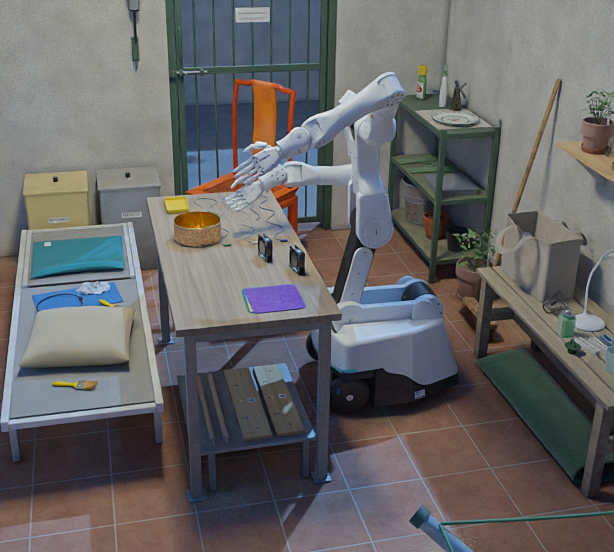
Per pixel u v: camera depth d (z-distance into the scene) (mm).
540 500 3496
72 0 4894
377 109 3219
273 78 8612
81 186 5018
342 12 5292
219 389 3780
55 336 3687
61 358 3629
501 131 4897
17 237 5368
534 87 4492
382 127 3369
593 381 3432
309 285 3439
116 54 5070
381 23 5379
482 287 4308
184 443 3774
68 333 3701
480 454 3751
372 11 5334
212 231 3740
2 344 4470
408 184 5516
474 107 5214
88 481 3538
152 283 5117
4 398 3471
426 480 3590
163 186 5462
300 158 7191
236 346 4504
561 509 3451
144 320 4055
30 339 3721
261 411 3610
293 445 3778
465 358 4449
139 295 4275
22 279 4416
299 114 8343
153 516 3364
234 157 5394
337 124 3216
